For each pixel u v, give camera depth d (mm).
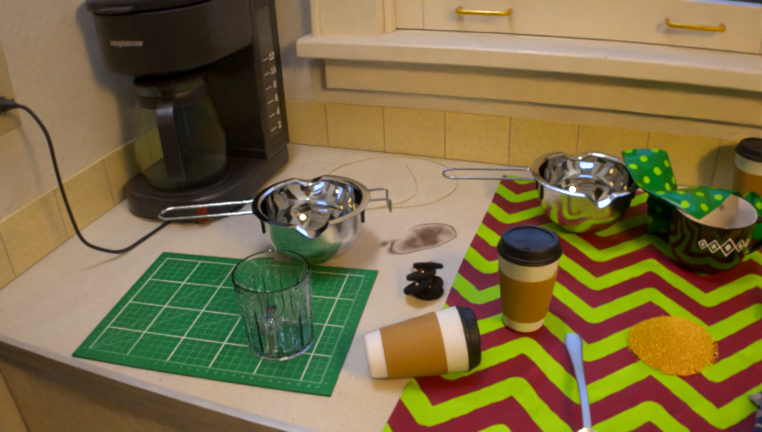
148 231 921
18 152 808
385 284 775
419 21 1039
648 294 724
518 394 596
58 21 838
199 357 666
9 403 835
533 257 620
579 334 671
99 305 761
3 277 802
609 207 794
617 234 846
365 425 578
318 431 573
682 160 944
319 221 883
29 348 689
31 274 830
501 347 661
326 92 1118
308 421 585
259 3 931
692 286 732
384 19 1030
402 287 768
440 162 1080
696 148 928
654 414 561
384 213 932
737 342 638
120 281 807
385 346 601
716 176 935
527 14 972
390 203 807
